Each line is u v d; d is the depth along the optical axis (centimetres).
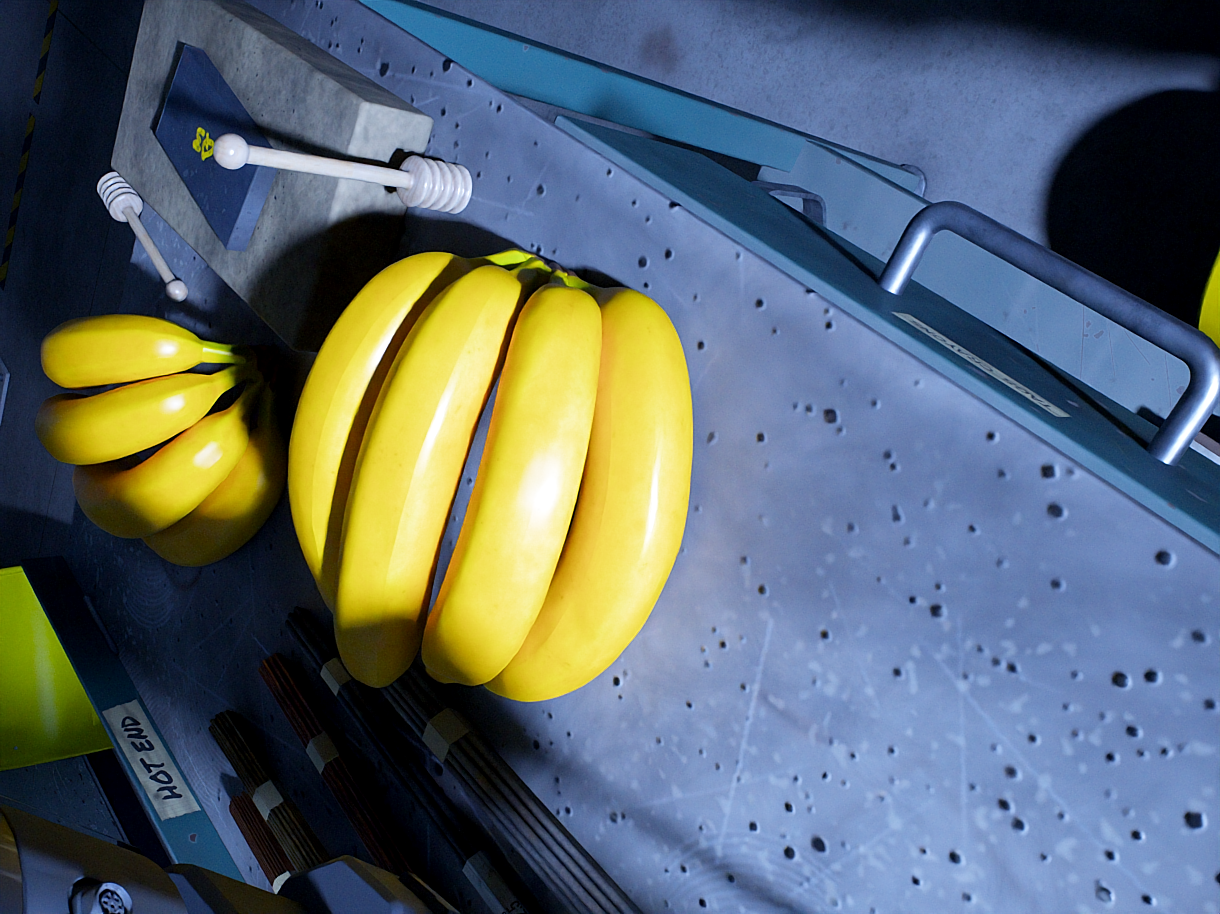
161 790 63.5
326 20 52.4
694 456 37.7
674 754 38.7
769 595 35.7
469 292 35.7
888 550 32.7
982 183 111.7
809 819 34.9
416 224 48.0
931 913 32.1
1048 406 35.7
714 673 37.4
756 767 36.3
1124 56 101.7
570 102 78.4
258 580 58.4
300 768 56.1
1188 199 98.3
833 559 34.0
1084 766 28.9
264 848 57.1
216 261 52.8
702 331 37.3
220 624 61.5
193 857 60.5
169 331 52.0
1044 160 107.3
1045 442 29.6
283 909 26.7
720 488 37.0
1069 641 29.1
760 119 95.4
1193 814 27.0
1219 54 96.1
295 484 39.2
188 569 64.0
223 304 60.1
